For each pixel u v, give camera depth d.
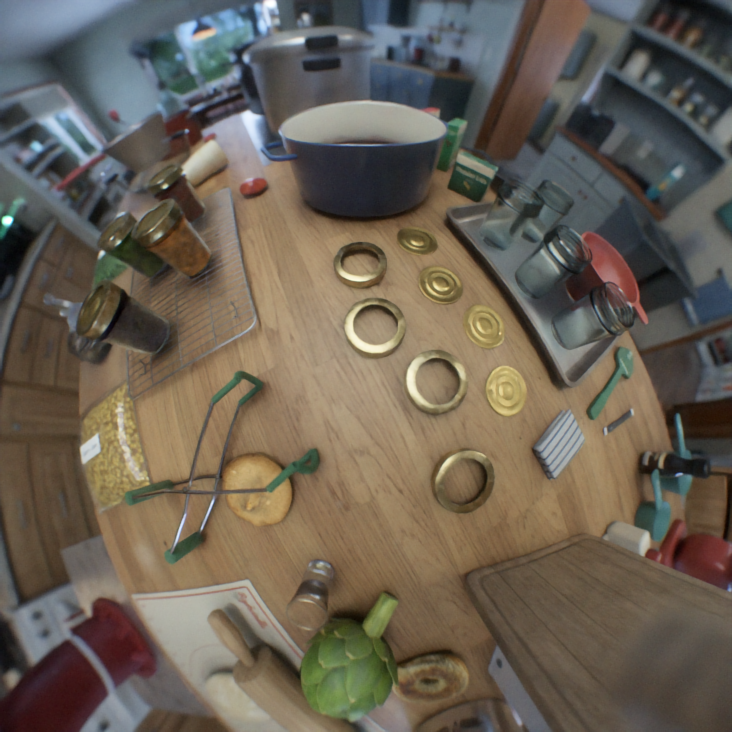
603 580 0.088
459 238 0.289
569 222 1.132
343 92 0.272
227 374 0.228
